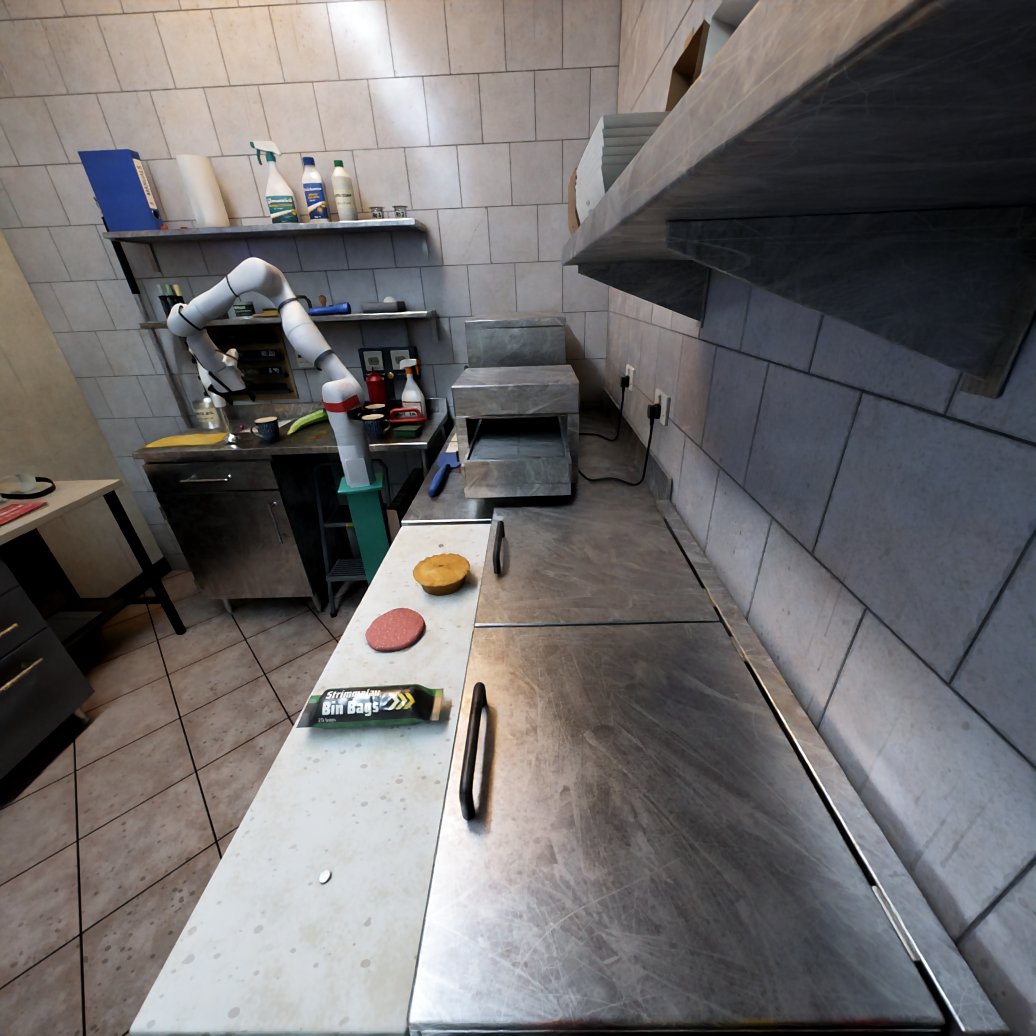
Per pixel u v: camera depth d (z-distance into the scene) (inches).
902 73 3.40
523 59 63.05
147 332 80.27
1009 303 12.03
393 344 80.92
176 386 83.51
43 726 59.64
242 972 15.58
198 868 49.53
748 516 28.27
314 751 23.03
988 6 2.58
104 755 62.35
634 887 15.93
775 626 25.39
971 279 11.78
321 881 17.79
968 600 13.89
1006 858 12.97
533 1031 13.38
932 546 15.10
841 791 18.51
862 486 18.27
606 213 13.56
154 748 63.05
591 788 19.11
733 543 30.56
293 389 84.35
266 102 65.41
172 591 97.00
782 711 22.02
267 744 62.96
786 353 23.48
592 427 73.29
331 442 71.12
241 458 72.22
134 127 66.86
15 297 74.84
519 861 16.78
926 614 15.42
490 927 15.08
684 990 13.57
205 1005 14.88
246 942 16.30
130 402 86.21
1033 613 12.07
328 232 70.37
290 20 61.37
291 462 77.77
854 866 16.25
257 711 68.04
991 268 11.65
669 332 43.48
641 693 23.43
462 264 74.93
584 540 37.65
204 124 66.63
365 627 31.43
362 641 30.18
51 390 80.00
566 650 26.39
